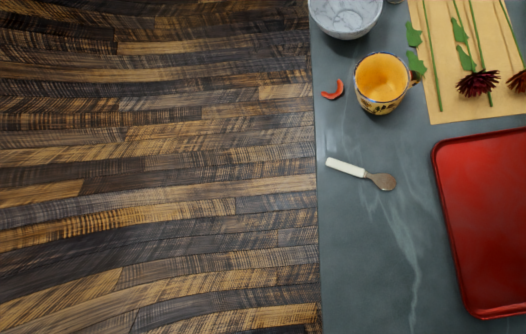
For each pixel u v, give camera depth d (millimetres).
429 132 496
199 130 1445
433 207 462
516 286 426
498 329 416
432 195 467
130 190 1365
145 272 1273
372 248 445
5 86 1494
